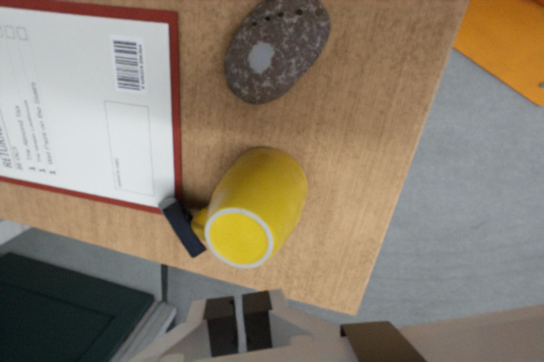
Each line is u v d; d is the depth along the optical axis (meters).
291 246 0.367
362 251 0.350
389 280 1.413
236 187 0.253
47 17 0.316
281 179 0.273
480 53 0.993
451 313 1.413
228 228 0.246
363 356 0.052
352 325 0.067
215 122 0.326
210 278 1.642
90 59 0.324
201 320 0.092
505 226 1.205
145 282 1.763
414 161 1.182
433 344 0.058
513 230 1.205
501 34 0.963
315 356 0.058
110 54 0.317
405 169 0.303
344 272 0.366
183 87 0.319
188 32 0.296
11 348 1.405
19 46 0.335
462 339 0.059
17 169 0.407
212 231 0.249
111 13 0.301
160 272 1.705
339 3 0.261
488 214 1.201
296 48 0.270
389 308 1.475
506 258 1.255
